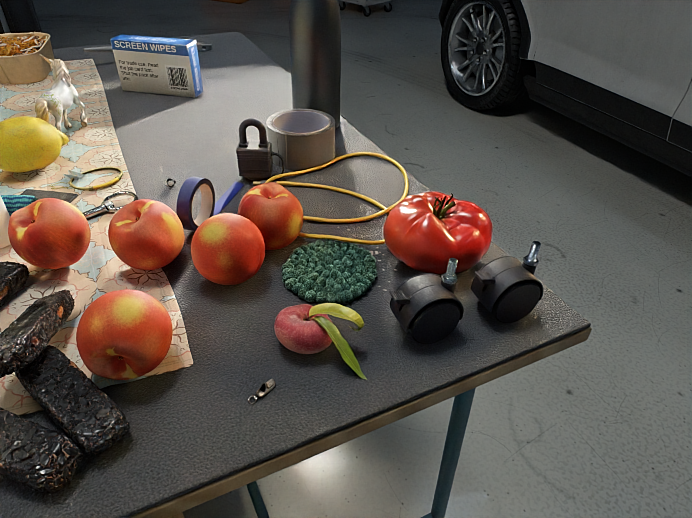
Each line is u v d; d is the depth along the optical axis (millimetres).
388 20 4652
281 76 1073
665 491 1175
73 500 358
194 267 566
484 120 2870
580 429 1300
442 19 3029
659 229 2036
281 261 578
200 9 4818
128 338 398
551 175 2374
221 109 924
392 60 3707
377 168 759
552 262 1849
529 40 2453
